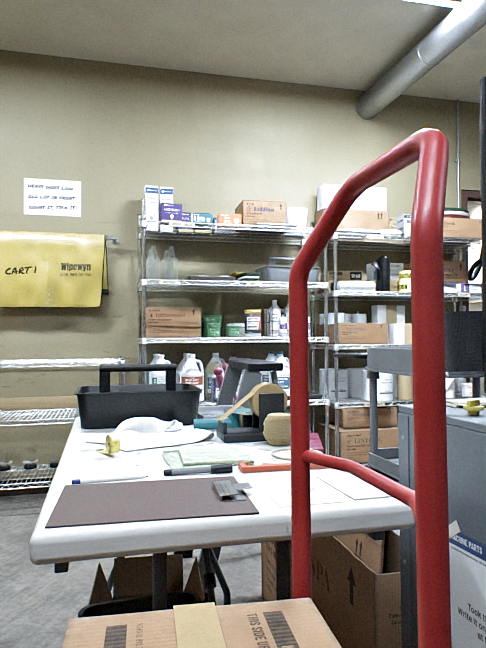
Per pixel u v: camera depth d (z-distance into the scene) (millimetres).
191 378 3446
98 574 1655
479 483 845
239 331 3687
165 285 3683
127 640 571
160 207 3425
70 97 3718
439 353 424
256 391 1493
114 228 3766
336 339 3619
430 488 421
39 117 3668
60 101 3702
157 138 3852
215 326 3470
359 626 1333
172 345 3842
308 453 703
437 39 3204
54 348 3655
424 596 423
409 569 1036
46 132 3676
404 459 1052
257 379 2245
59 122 3697
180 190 3881
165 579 936
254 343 3984
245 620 610
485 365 899
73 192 3706
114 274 3759
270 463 1156
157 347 3817
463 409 1005
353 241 3972
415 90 4244
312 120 4132
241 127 3999
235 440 1444
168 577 1769
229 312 3945
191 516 845
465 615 879
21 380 3602
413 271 433
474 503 857
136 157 3814
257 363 2237
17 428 3589
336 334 3619
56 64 3702
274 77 4015
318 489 994
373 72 3951
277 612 628
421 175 463
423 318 426
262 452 1324
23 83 3649
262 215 3668
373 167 603
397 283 3963
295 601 653
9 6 3155
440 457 421
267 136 4045
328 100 4167
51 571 2409
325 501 924
